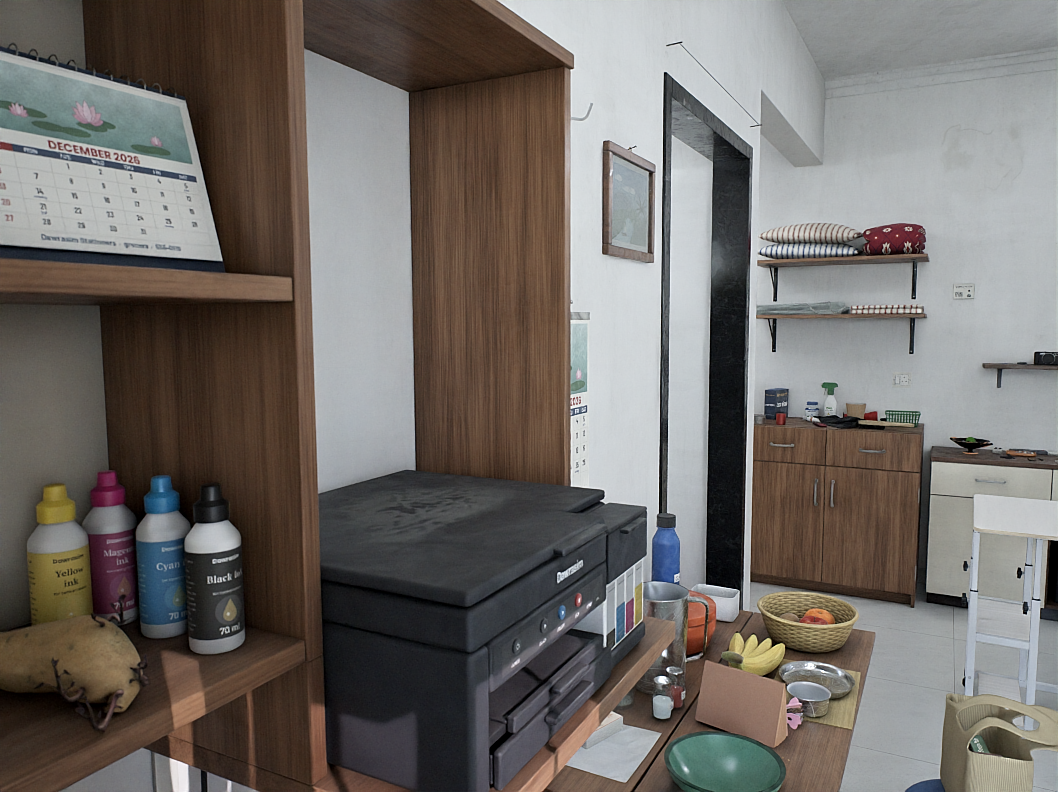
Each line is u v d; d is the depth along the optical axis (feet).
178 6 2.030
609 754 4.294
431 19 2.694
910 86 13.900
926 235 14.017
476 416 3.531
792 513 13.998
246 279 1.802
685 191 10.003
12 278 1.354
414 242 3.604
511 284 3.390
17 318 2.084
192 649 1.939
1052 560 12.925
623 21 5.775
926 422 14.278
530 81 3.265
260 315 1.991
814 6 11.026
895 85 13.995
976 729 5.067
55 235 1.626
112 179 1.764
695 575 10.386
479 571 2.023
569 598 2.351
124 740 1.577
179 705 1.689
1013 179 13.338
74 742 1.528
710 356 9.774
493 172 3.383
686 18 7.082
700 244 9.973
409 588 1.940
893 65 13.589
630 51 5.921
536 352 3.362
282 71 1.887
